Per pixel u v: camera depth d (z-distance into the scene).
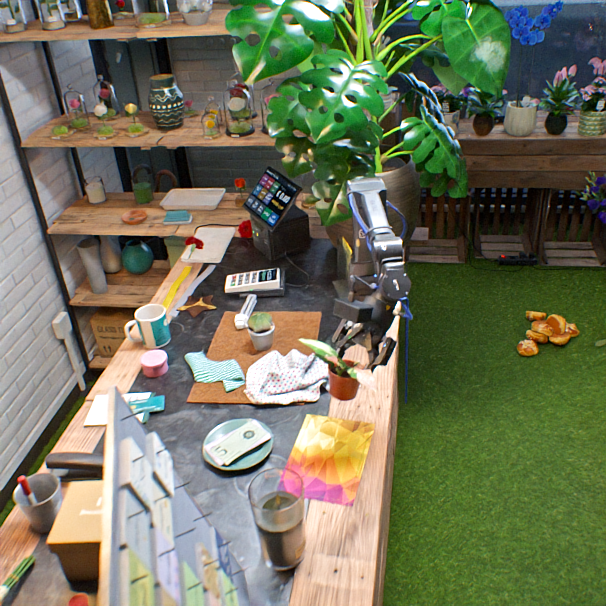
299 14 1.553
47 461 1.397
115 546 0.718
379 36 1.934
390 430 2.140
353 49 1.884
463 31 1.741
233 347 1.786
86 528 1.172
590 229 4.141
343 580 1.183
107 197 2.984
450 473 2.553
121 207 2.880
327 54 1.850
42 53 2.723
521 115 3.404
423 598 2.134
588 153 3.415
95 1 2.293
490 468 2.563
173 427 1.544
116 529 0.738
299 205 2.783
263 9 2.475
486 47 1.786
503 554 2.238
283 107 1.834
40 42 2.710
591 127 3.380
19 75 2.583
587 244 3.960
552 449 2.638
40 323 2.776
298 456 1.441
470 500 2.451
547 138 3.428
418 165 1.931
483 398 2.914
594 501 2.413
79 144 2.495
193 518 1.037
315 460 1.428
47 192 2.795
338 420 1.528
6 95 2.445
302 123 1.826
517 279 3.722
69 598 1.187
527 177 3.534
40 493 1.341
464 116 3.758
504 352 3.177
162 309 1.816
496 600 2.113
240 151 4.333
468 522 2.356
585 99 3.316
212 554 1.058
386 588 2.172
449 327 3.377
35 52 2.677
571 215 4.202
